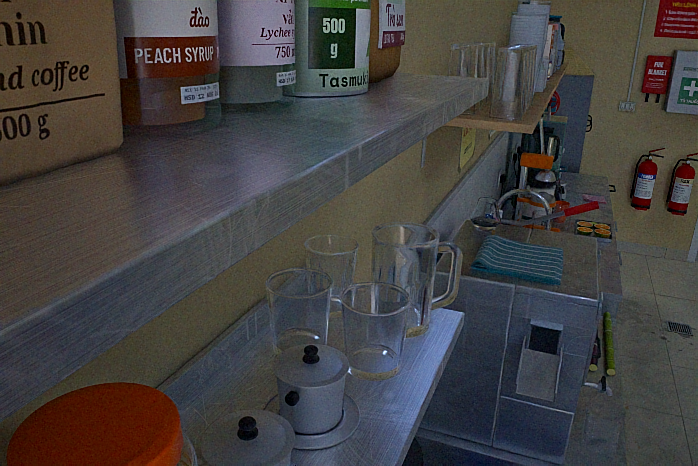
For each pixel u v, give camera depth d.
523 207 2.881
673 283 4.280
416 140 0.377
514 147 3.388
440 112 0.431
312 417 0.503
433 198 1.536
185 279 0.162
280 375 0.500
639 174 4.486
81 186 0.200
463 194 1.912
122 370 0.482
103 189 0.197
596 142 4.664
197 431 0.515
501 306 1.311
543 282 1.298
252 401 0.558
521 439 1.405
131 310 0.142
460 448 1.448
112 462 0.268
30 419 0.294
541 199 2.346
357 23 0.437
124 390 0.321
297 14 0.417
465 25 1.588
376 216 1.086
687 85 4.146
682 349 3.387
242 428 0.412
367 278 1.093
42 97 0.206
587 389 1.687
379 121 0.342
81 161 0.233
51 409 0.302
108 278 0.133
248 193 0.196
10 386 0.111
